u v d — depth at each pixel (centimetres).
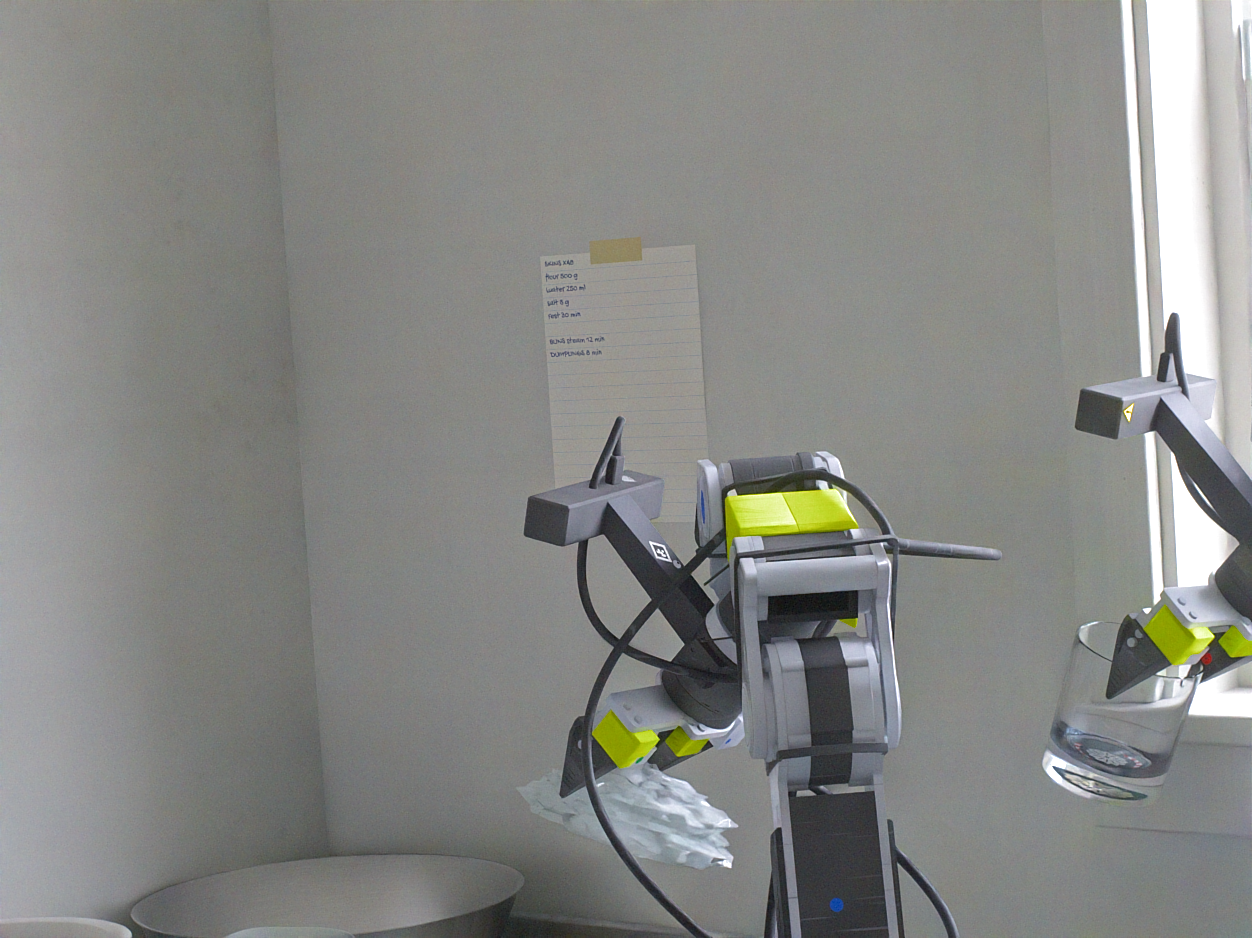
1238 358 197.8
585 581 176.8
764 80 209.4
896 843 208.0
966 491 202.0
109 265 224.1
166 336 228.8
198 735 230.9
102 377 223.3
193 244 231.4
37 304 218.1
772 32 208.6
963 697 203.6
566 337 222.4
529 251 224.1
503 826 230.7
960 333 201.2
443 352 230.3
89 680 221.6
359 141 233.9
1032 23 195.7
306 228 238.3
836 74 205.6
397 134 231.4
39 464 218.0
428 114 229.2
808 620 153.1
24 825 216.2
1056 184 193.9
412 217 231.1
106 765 222.9
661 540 177.5
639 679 221.0
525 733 228.5
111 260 224.2
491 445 228.1
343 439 237.7
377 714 238.0
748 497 163.3
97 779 222.1
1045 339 197.2
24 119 217.4
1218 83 197.0
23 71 217.4
